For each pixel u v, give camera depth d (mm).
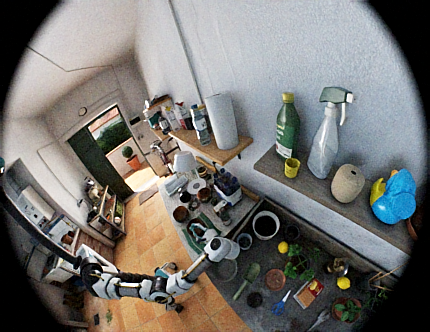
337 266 241
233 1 195
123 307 708
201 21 328
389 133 87
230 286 435
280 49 227
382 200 88
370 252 162
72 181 1282
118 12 441
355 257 214
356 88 126
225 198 750
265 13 175
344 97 120
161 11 405
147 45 852
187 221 794
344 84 148
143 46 948
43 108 644
